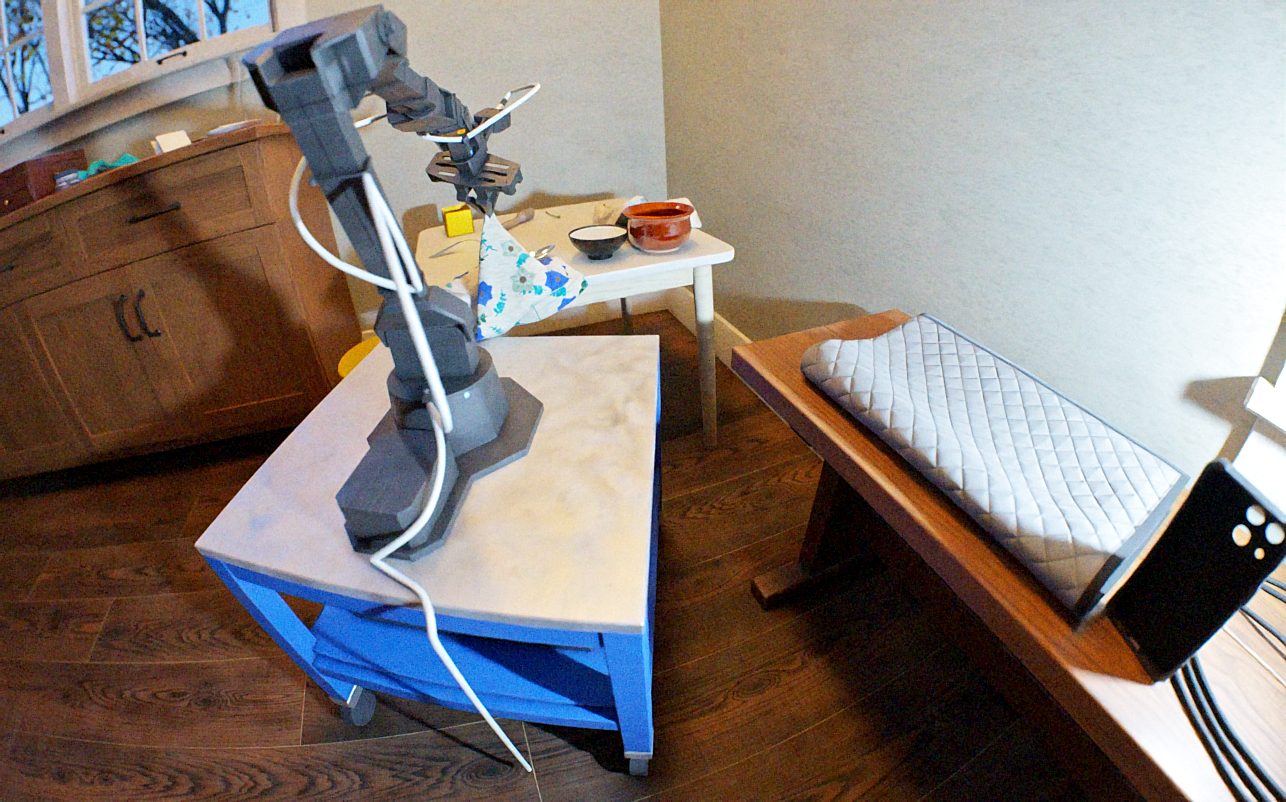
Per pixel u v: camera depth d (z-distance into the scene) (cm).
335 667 48.5
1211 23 22.3
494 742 57.0
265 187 89.4
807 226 101.5
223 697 56.1
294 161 107.8
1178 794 11.2
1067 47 39.7
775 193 110.1
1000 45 48.5
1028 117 48.3
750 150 115.7
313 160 30.5
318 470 49.2
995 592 30.0
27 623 53.8
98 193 73.2
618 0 137.9
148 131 104.6
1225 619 14.3
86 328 83.1
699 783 50.9
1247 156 23.3
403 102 45.2
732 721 58.9
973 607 32.0
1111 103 36.9
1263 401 23.3
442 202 149.2
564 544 40.4
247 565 37.1
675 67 142.9
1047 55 42.6
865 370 52.9
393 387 49.5
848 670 63.5
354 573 36.9
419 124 52.0
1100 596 25.7
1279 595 17.4
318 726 55.6
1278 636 14.4
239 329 100.0
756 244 123.2
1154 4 27.4
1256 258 24.6
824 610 74.4
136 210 79.4
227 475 109.5
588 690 46.9
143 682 53.6
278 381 108.7
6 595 57.4
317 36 25.2
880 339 61.8
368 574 37.0
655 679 66.4
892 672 61.5
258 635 68.9
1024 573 30.7
